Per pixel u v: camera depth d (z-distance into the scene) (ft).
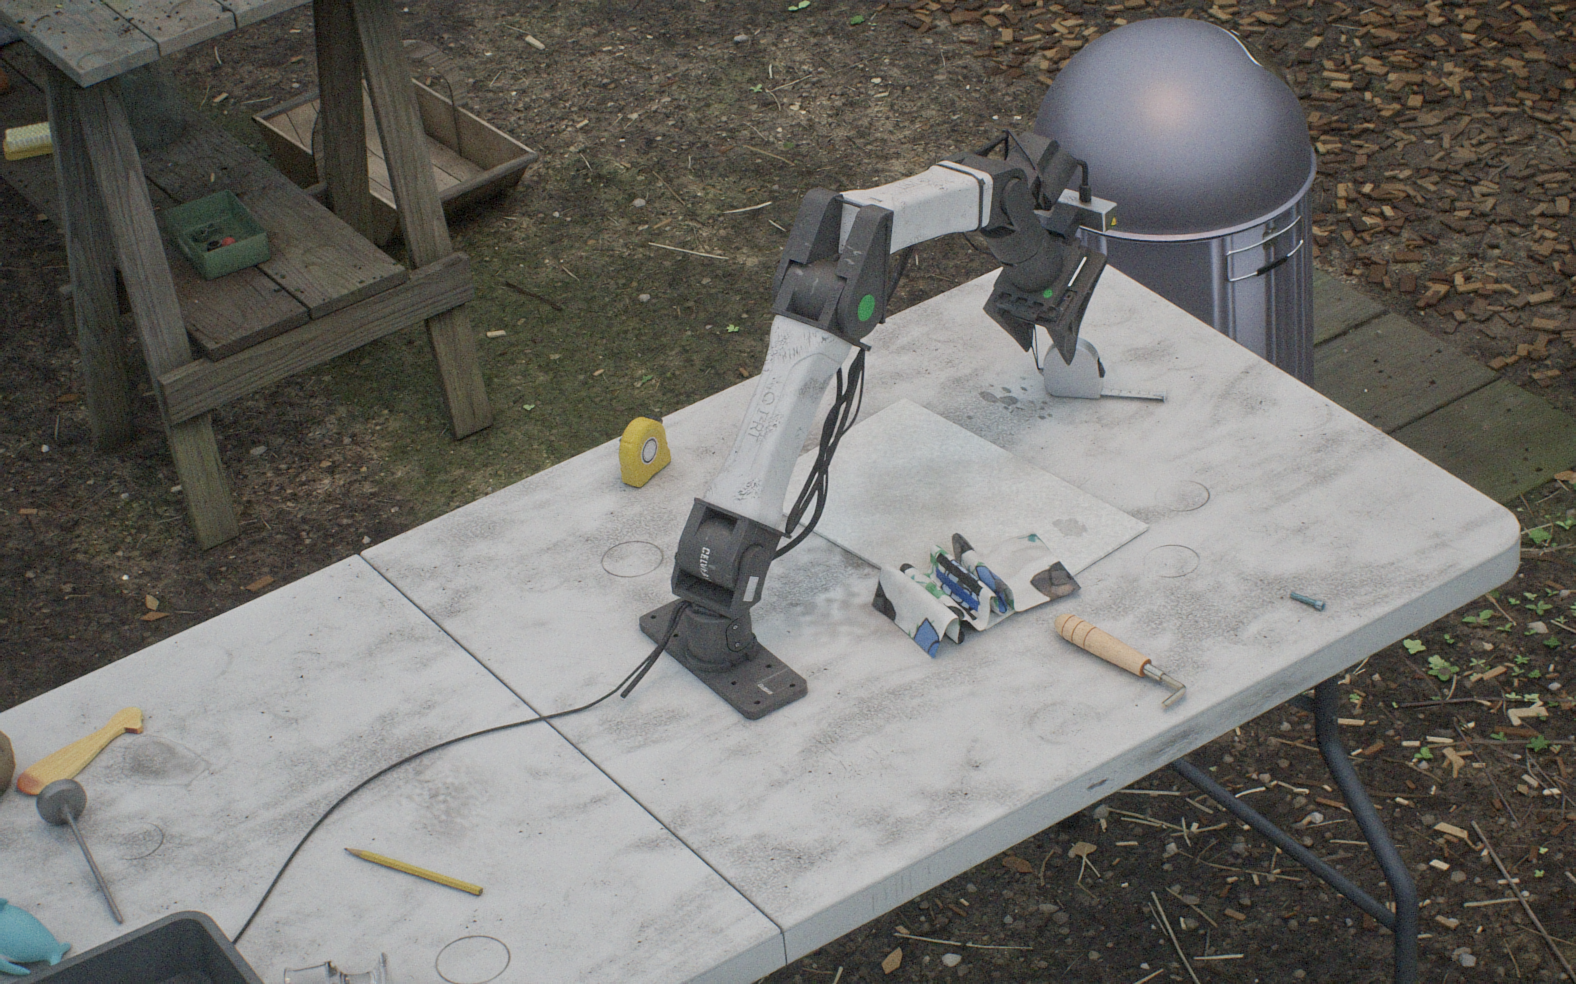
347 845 11.410
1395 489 12.498
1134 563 12.277
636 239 19.061
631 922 11.013
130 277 16.463
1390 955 14.222
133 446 17.835
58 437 17.962
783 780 11.502
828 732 11.678
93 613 16.745
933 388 13.231
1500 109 19.448
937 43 20.536
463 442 17.647
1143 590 12.151
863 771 11.506
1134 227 15.144
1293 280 15.516
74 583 16.943
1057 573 12.193
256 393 18.142
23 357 18.603
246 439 17.813
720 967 10.859
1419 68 19.921
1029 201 12.410
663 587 12.381
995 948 14.439
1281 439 12.795
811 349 11.760
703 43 20.708
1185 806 15.057
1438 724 15.332
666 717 11.807
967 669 11.884
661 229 19.115
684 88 20.326
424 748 11.775
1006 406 13.099
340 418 17.881
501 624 12.285
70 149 16.641
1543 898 14.401
